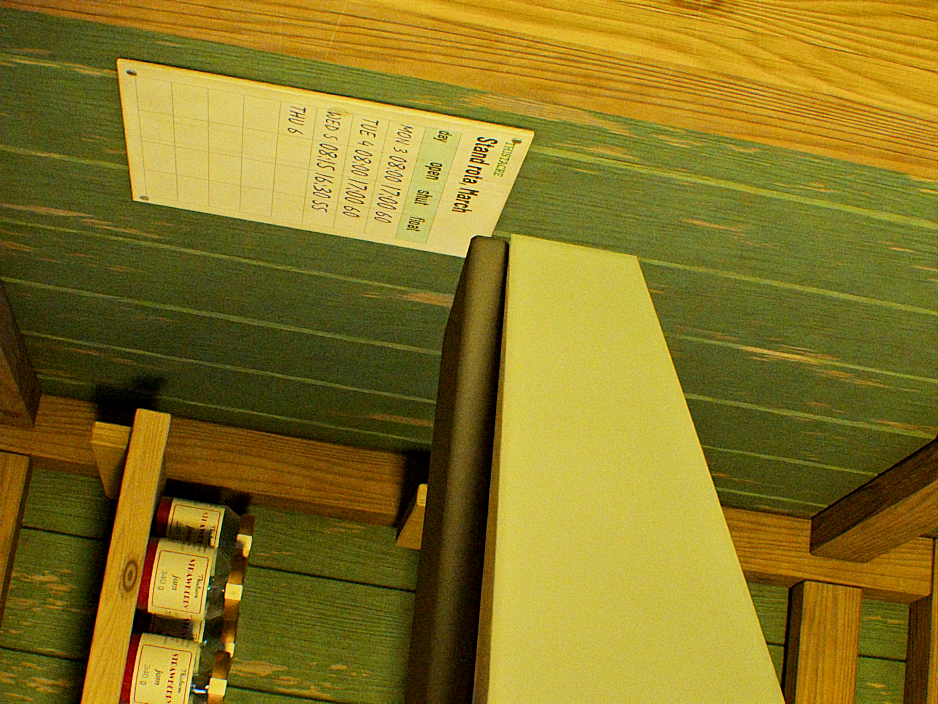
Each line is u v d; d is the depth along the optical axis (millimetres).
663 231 1095
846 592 1742
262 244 1214
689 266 1153
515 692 62
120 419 1681
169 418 1431
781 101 766
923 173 815
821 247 1085
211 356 1491
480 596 69
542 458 71
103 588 1373
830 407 1404
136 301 1378
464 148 1004
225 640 1544
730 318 1233
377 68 789
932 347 1234
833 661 1714
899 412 1393
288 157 1049
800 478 1622
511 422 72
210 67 955
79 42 944
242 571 1481
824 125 782
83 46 948
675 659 65
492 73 779
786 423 1460
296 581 1726
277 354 1460
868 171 970
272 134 1019
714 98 772
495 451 73
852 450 1512
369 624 1722
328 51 778
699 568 68
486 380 76
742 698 64
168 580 1462
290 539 1738
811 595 1735
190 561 1471
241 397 1604
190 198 1133
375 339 1389
